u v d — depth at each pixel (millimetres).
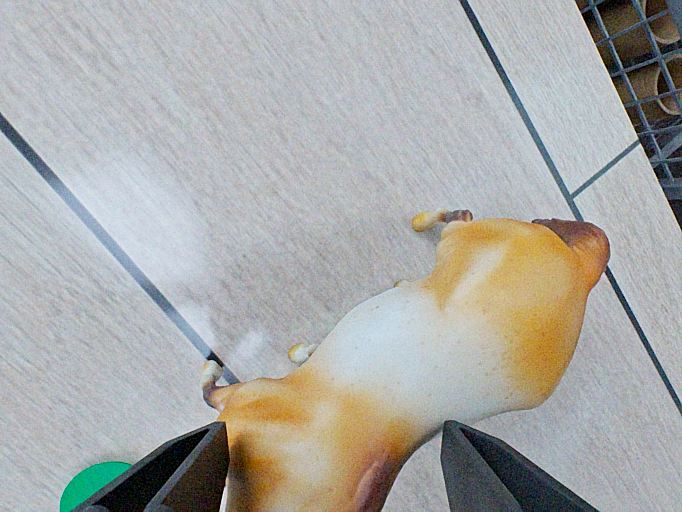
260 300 210
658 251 275
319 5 201
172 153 192
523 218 245
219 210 200
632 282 272
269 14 196
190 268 200
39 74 176
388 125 217
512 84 233
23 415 189
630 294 273
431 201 228
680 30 438
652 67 556
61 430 193
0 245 179
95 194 186
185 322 202
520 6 229
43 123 178
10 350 184
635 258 270
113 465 193
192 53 190
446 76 222
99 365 194
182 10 187
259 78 198
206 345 206
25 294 183
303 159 208
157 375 202
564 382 267
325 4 202
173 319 201
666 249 276
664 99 609
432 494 251
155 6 184
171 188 194
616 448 285
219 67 193
